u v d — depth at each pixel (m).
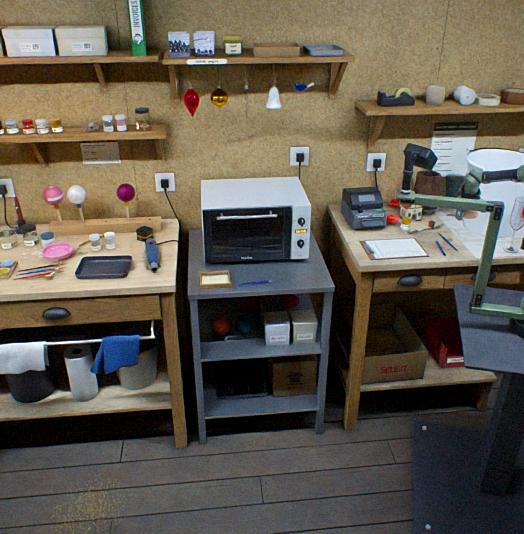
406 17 2.276
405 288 2.218
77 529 2.141
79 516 2.191
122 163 2.436
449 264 2.162
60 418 2.649
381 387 2.514
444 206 1.753
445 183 2.657
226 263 2.335
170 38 2.020
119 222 2.436
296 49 2.068
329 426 2.611
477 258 2.173
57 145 2.368
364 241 2.291
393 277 2.186
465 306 2.051
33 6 2.108
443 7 2.274
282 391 2.536
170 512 2.211
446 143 2.557
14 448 2.488
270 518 2.185
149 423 2.624
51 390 2.427
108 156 2.412
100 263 2.203
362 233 2.363
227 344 2.373
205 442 2.509
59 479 2.343
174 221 2.556
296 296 2.661
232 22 2.212
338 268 2.734
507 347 1.839
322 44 2.291
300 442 2.525
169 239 2.396
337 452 2.475
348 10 2.239
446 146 2.564
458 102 2.394
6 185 2.416
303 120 2.434
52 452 2.469
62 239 2.392
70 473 2.370
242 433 2.571
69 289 2.038
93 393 2.402
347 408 2.517
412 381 2.544
